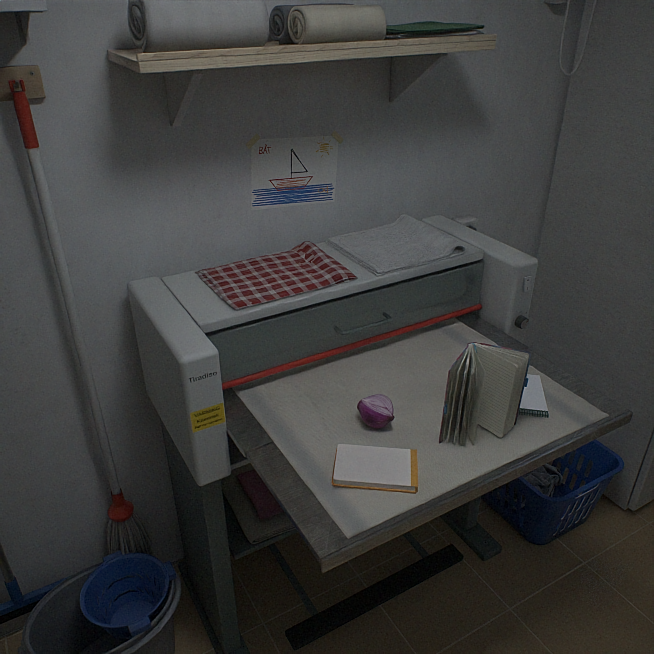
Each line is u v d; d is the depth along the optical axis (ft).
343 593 6.174
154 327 4.143
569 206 6.622
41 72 3.921
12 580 5.338
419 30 4.347
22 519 5.321
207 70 4.437
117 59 3.861
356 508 3.529
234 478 5.747
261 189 5.077
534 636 5.770
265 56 3.817
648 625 5.867
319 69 4.870
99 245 4.602
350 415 4.278
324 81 4.938
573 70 5.957
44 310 4.609
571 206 6.600
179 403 4.066
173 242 4.893
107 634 5.776
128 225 4.647
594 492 6.525
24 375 4.755
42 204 4.092
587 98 6.100
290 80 4.789
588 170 6.302
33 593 5.555
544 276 7.185
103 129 4.258
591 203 6.373
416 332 5.281
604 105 5.960
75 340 4.636
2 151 4.006
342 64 4.952
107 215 4.534
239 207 5.051
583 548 6.661
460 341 5.149
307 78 4.853
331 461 3.870
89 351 4.942
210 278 4.701
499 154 6.273
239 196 5.007
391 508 3.532
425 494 3.624
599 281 6.536
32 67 3.840
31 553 5.526
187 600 6.106
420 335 5.235
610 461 6.699
